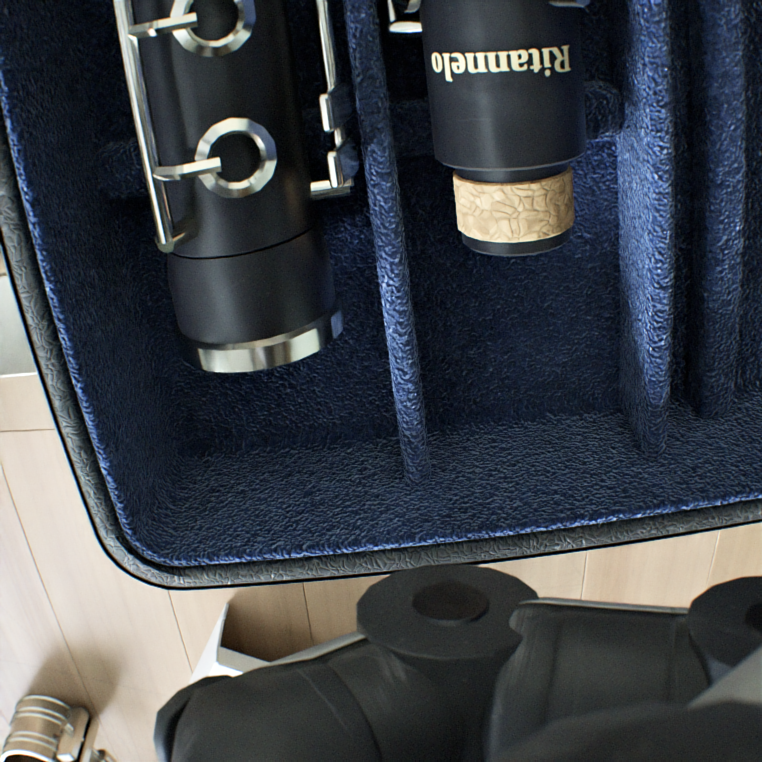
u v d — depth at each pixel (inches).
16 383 8.22
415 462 7.11
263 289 5.74
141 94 4.87
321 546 6.79
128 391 6.95
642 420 7.15
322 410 8.07
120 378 6.78
